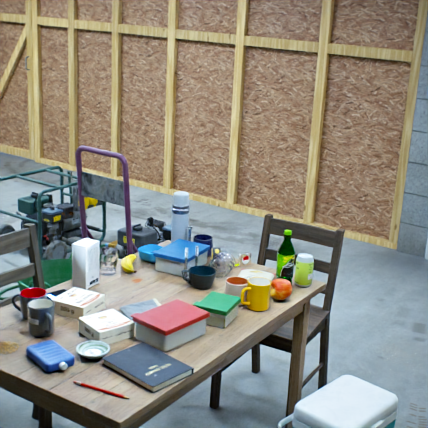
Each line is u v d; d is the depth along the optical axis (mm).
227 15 5962
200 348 2240
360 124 5515
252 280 2556
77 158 4135
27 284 3935
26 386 2011
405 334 4135
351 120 5549
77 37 6942
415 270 5123
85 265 2588
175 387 2028
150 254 2877
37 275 2930
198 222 5914
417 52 5108
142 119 6709
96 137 7085
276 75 5828
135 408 1903
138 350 2162
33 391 1999
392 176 5461
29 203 4914
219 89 6162
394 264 5216
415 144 5231
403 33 5182
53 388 1976
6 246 2817
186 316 2275
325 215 5852
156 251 2819
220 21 6012
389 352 3914
